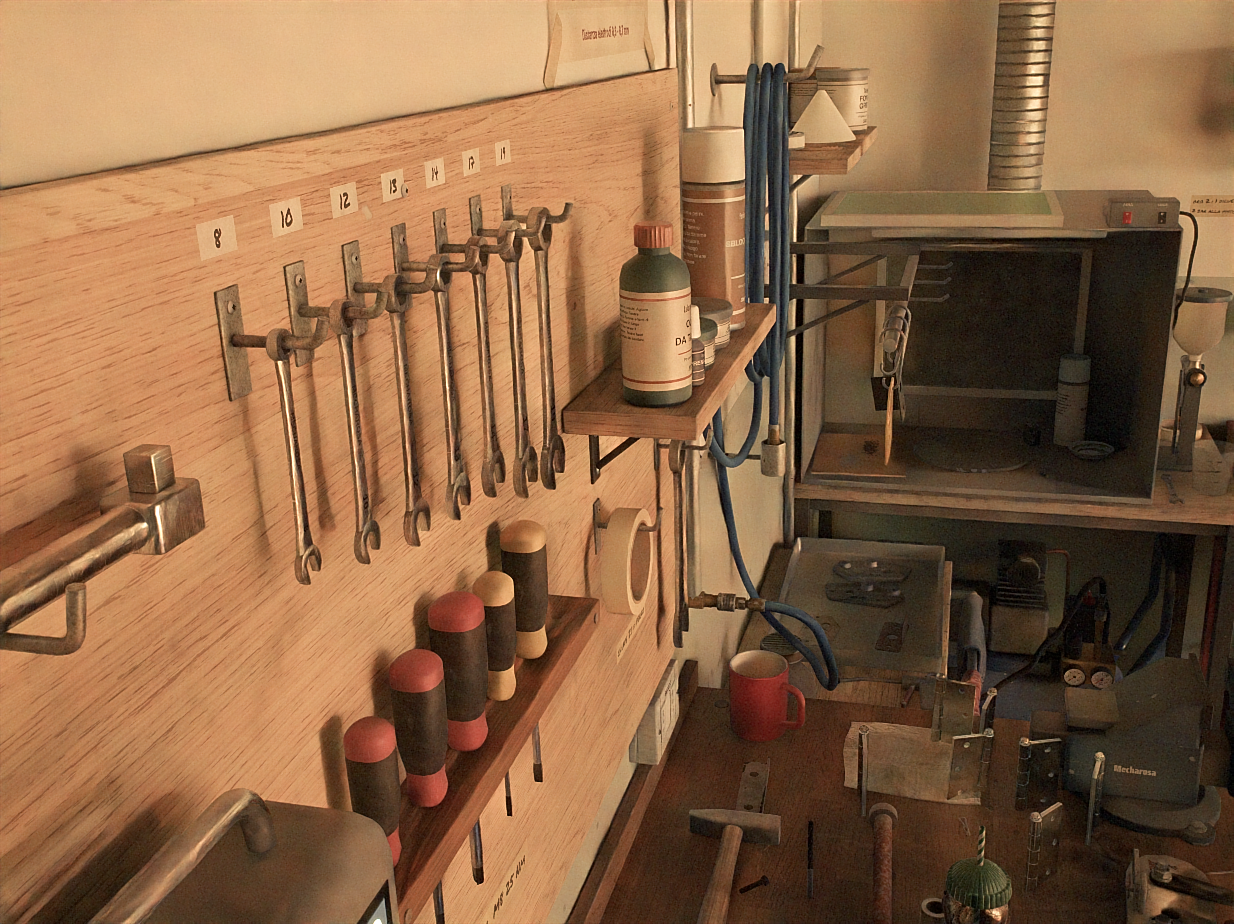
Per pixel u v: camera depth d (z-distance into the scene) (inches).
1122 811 57.31
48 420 18.51
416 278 30.54
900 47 113.86
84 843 19.83
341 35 28.67
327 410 26.59
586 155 43.45
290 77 26.64
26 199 17.85
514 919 40.39
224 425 22.91
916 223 97.10
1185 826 56.36
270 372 24.33
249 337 22.78
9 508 17.85
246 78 25.05
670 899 53.50
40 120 19.63
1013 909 52.25
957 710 63.32
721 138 49.22
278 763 25.44
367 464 28.53
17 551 18.05
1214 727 103.21
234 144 24.76
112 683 20.25
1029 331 111.65
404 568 30.77
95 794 20.01
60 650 15.78
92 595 19.66
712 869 55.28
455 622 30.90
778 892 53.70
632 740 58.43
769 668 66.32
